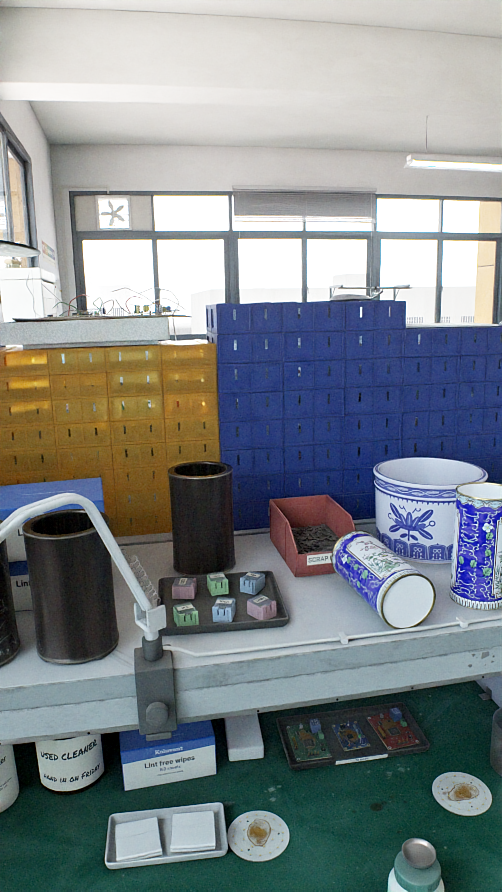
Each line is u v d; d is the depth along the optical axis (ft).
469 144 20.716
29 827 2.873
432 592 2.511
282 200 21.228
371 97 12.045
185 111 16.769
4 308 8.943
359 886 2.539
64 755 3.008
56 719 2.231
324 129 18.824
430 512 3.070
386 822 2.872
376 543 2.777
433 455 3.870
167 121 17.642
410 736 3.419
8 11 10.427
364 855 2.693
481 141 20.315
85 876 2.608
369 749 3.360
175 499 2.993
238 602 2.762
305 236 21.850
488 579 2.612
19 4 10.365
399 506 3.146
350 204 21.689
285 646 2.393
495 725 3.130
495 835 2.766
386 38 11.729
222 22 11.126
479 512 2.561
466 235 22.932
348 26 11.551
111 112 16.635
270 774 3.208
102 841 2.795
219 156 20.676
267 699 2.381
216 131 18.818
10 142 13.449
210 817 2.871
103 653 2.346
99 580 2.296
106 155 20.002
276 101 12.222
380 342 3.642
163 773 3.135
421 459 3.575
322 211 21.552
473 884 2.522
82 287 20.809
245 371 3.527
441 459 3.539
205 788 3.119
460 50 12.041
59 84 10.890
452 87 12.176
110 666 2.294
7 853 2.723
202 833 2.779
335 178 21.561
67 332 3.356
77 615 2.260
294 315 3.510
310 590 2.884
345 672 2.421
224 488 2.985
